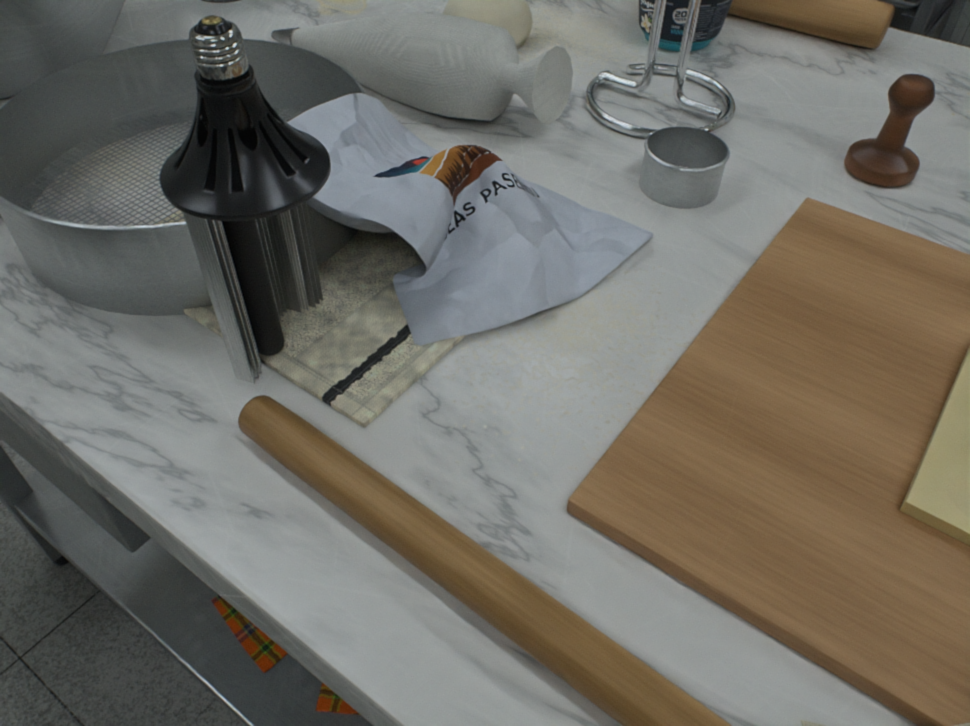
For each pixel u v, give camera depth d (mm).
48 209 555
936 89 726
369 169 506
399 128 593
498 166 515
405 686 333
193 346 477
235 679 1006
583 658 318
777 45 790
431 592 364
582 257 538
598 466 401
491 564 347
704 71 747
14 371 461
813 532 375
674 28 751
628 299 512
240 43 340
